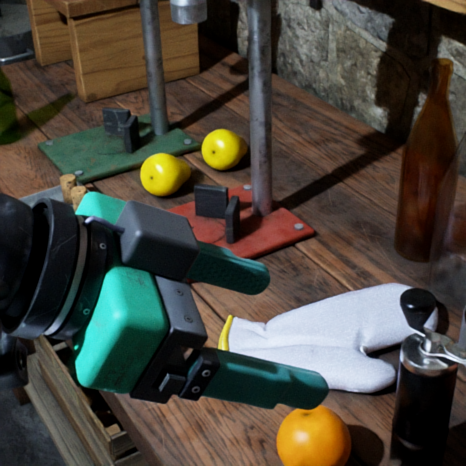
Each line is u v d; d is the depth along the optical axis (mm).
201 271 475
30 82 1648
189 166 1257
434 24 1216
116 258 384
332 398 851
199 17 930
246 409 842
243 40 1727
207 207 1138
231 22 1749
